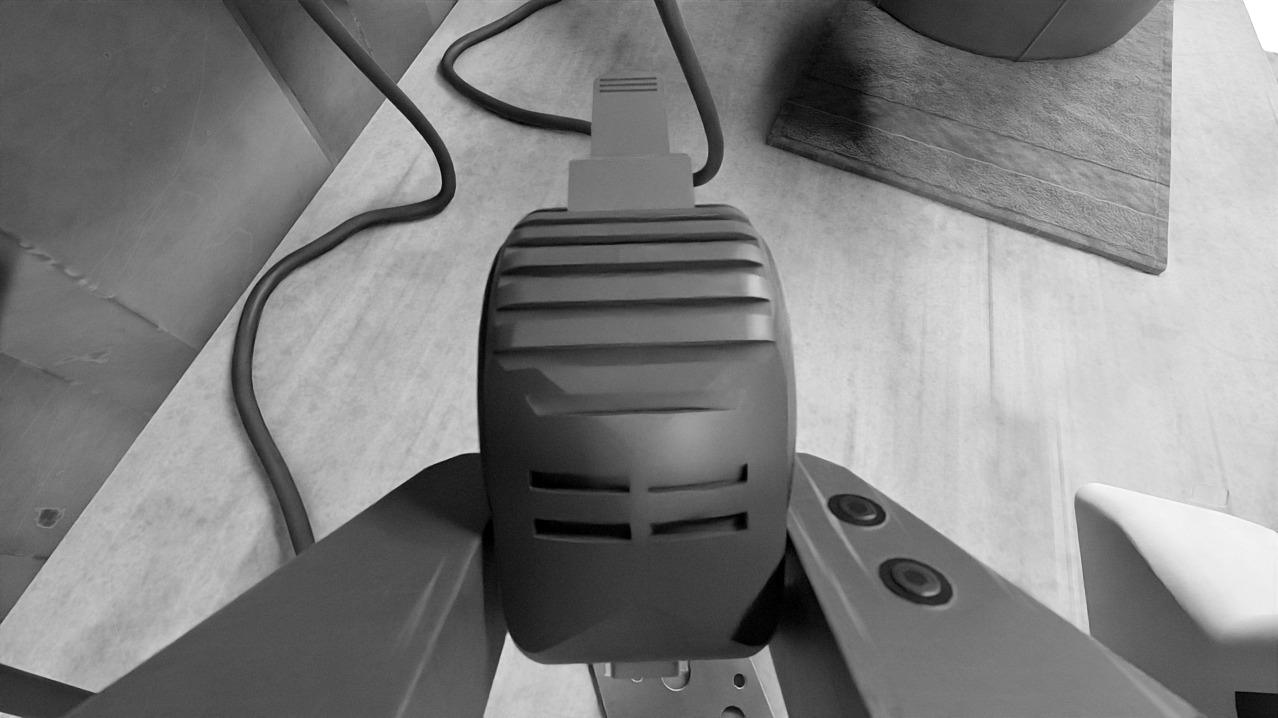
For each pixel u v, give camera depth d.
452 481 0.086
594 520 0.065
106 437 0.270
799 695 0.068
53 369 0.239
